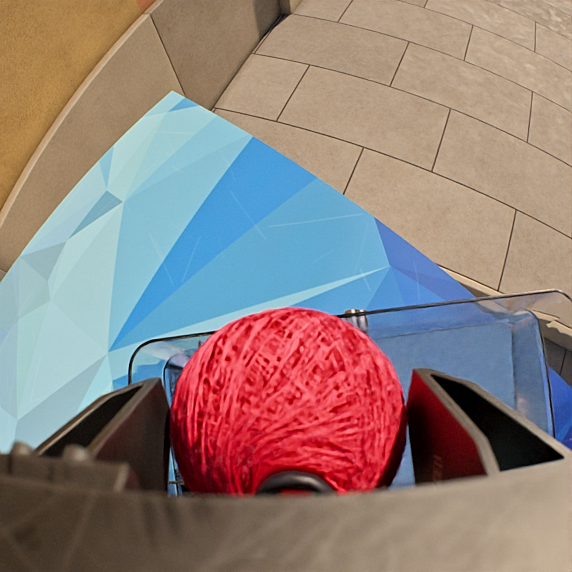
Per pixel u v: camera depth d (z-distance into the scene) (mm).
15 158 763
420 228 1361
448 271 1327
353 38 1532
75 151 925
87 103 872
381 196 1388
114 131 1037
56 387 601
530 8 1560
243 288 607
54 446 76
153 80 1076
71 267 633
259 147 645
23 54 611
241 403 83
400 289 593
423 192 1383
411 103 1452
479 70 1473
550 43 1503
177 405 96
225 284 609
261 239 617
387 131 1433
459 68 1478
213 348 95
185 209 634
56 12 616
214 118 662
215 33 1229
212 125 660
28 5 530
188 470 90
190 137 658
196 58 1217
